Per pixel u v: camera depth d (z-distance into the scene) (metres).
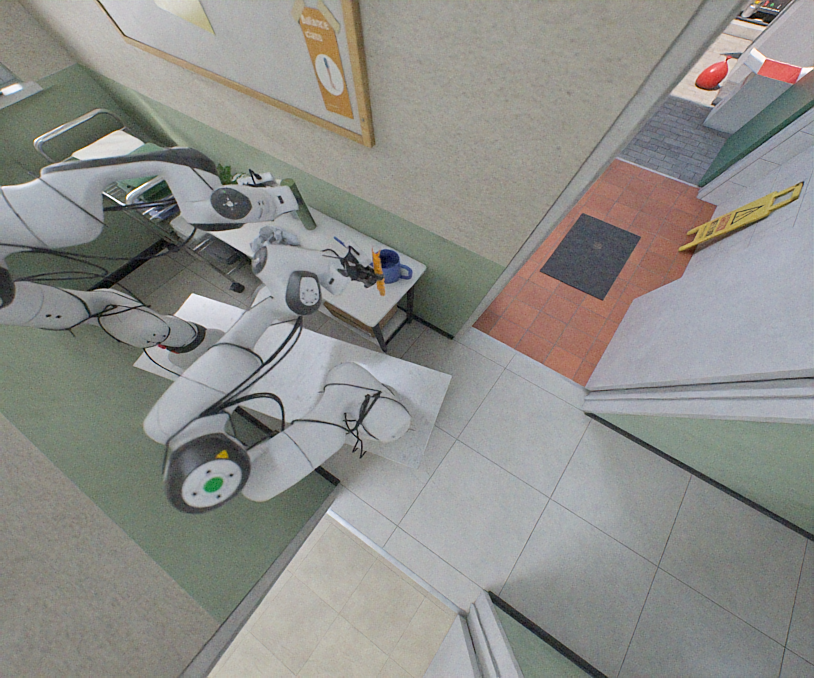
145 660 0.435
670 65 0.339
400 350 1.794
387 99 0.584
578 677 1.106
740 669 1.232
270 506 0.970
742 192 2.074
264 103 0.810
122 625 0.457
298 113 0.741
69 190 0.445
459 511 1.457
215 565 0.648
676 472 1.529
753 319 1.002
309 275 0.574
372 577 1.352
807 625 1.288
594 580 1.349
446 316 1.519
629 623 1.290
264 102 0.778
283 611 1.304
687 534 1.421
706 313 1.227
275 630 1.278
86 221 0.465
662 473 1.527
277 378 1.015
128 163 0.487
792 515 1.297
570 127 0.449
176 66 0.888
